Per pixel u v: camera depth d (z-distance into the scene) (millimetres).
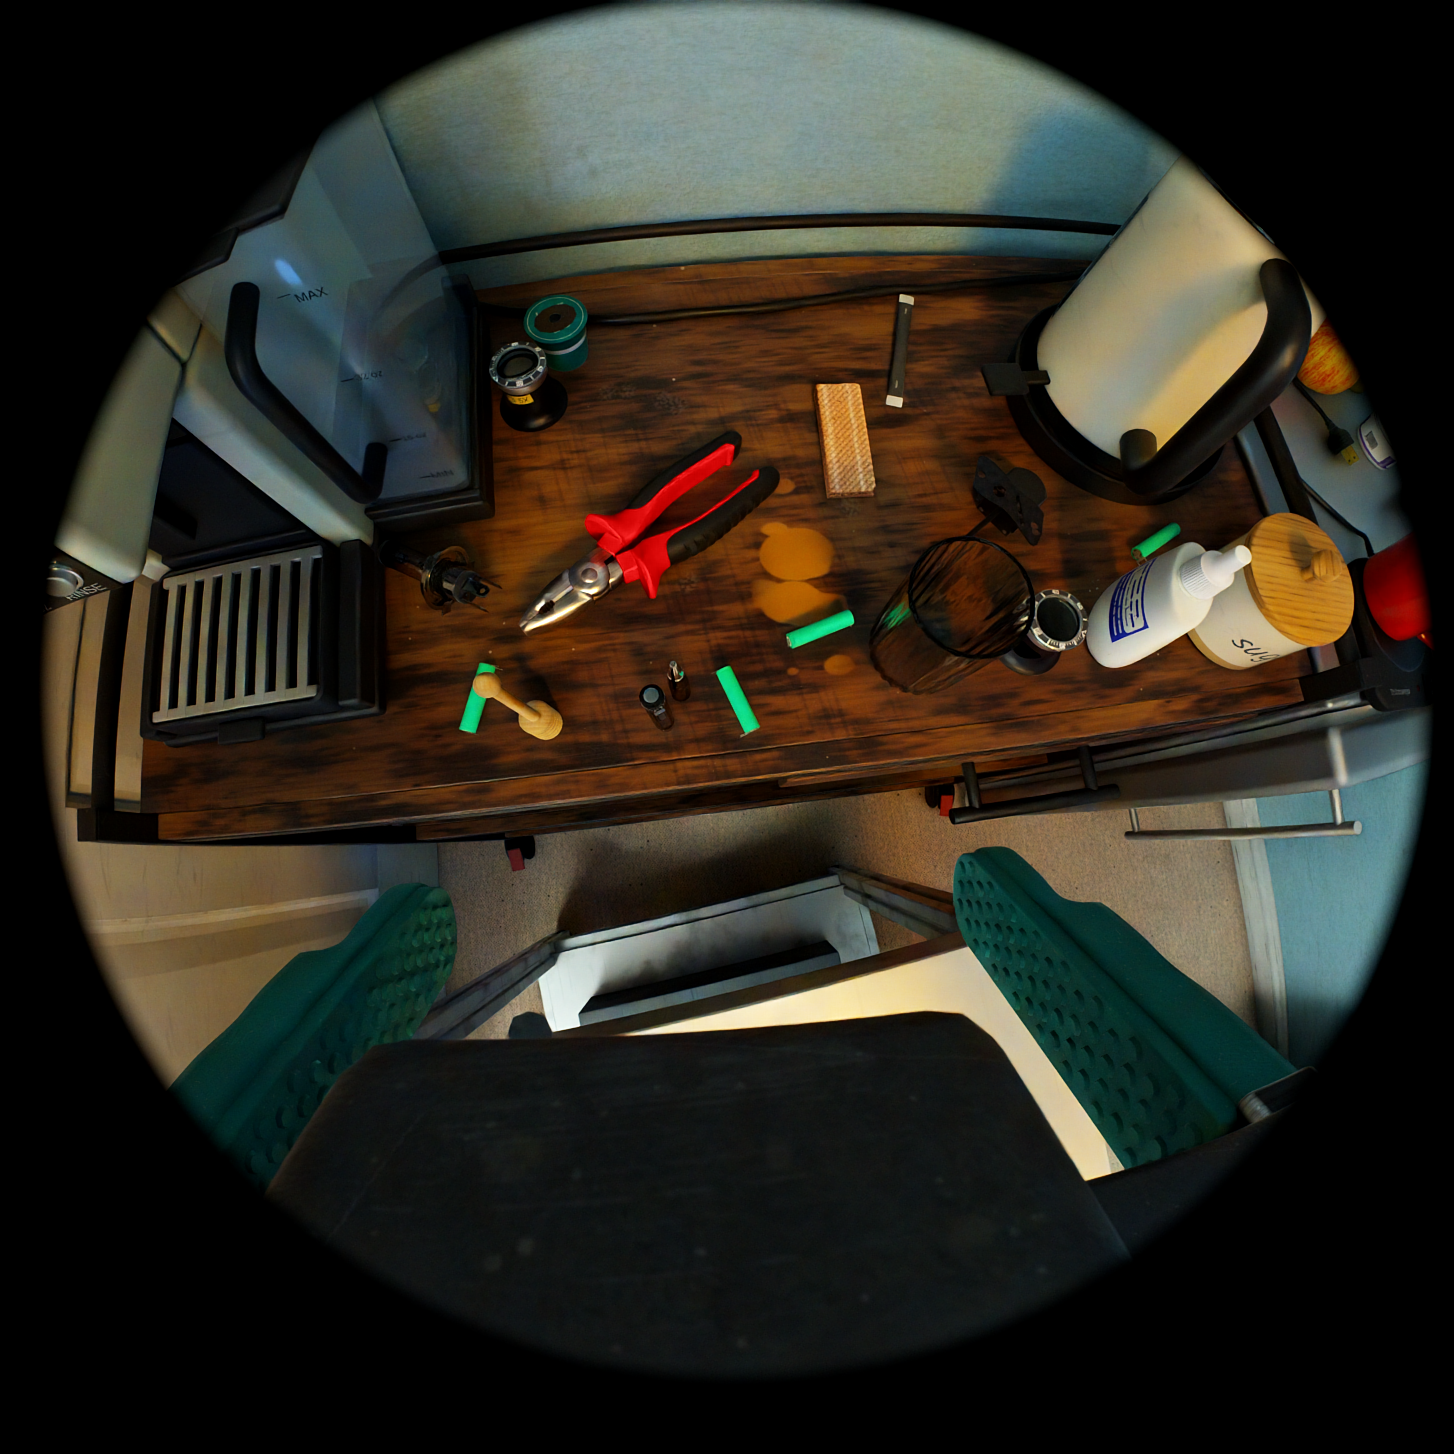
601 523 374
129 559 184
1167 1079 61
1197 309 291
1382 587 395
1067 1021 81
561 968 998
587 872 1178
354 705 343
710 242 486
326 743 372
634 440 426
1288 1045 1043
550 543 406
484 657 387
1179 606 312
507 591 398
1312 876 1016
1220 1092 55
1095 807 763
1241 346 293
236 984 598
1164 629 324
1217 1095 55
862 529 415
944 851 1205
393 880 983
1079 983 80
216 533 326
